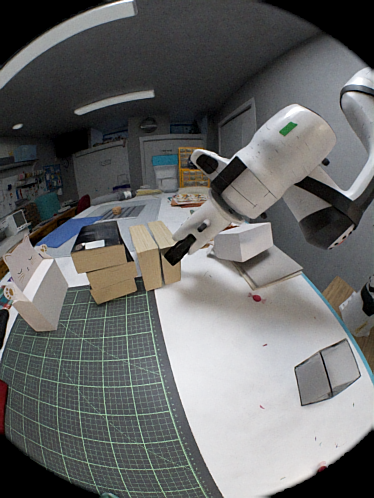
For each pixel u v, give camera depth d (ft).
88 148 7.237
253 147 0.446
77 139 6.272
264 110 2.817
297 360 0.533
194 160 0.588
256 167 0.450
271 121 0.356
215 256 1.523
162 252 1.023
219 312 0.934
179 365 0.631
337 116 0.856
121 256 0.887
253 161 0.451
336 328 0.601
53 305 0.775
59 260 1.499
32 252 0.748
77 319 0.820
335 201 0.368
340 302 1.072
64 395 0.339
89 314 0.876
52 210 5.806
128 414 0.360
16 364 0.325
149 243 1.043
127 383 0.511
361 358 0.290
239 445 0.204
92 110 4.285
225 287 1.136
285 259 1.329
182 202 3.197
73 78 1.461
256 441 0.201
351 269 1.448
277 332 0.735
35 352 0.488
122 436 0.243
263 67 1.659
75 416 0.257
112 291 0.986
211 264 1.407
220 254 1.350
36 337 0.588
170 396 0.471
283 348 0.630
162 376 0.567
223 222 0.639
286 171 0.409
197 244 0.744
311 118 0.238
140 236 1.158
